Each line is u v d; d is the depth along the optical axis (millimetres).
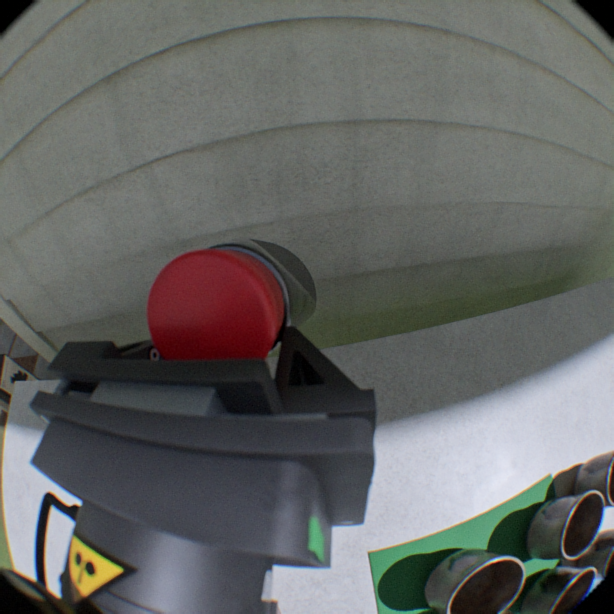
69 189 235
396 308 506
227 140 253
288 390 86
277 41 174
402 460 270
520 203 342
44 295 364
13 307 358
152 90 188
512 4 92
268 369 65
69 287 364
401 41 175
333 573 195
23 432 297
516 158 276
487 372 317
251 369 61
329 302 475
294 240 368
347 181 303
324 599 173
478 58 175
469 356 336
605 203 314
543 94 187
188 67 180
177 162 260
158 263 364
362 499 58
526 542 149
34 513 197
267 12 143
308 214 330
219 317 88
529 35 121
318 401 81
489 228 377
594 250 444
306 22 161
